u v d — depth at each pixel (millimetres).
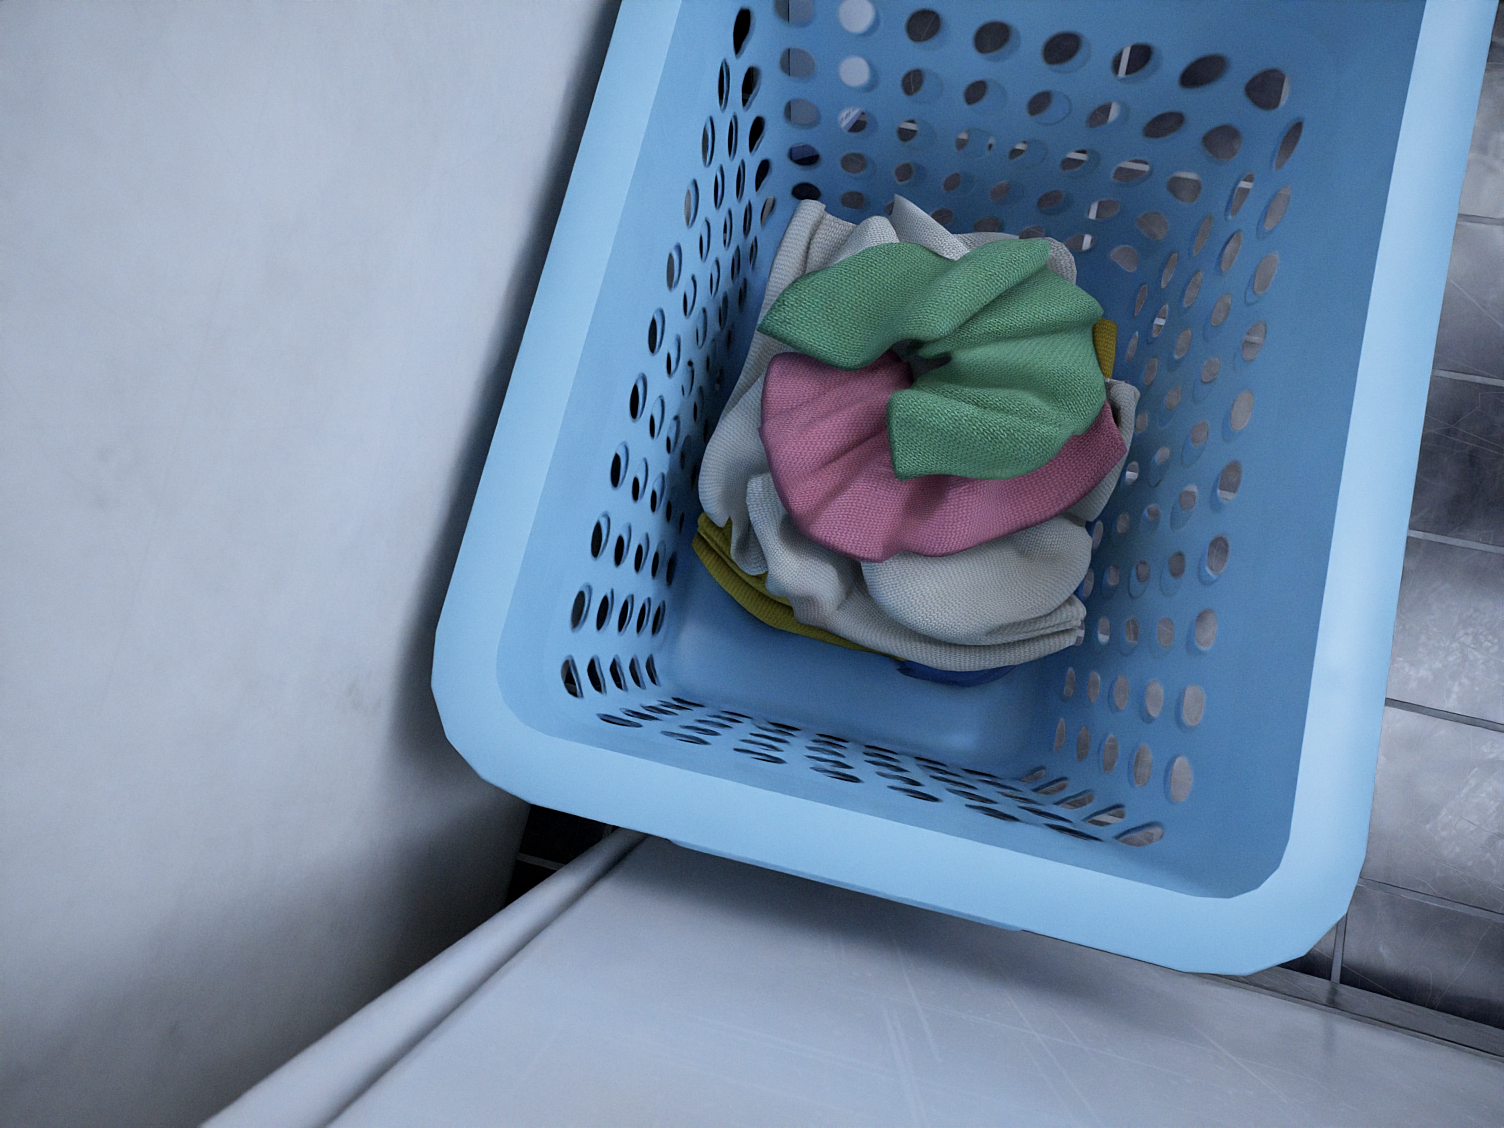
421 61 224
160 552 175
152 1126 218
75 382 148
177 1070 222
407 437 260
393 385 246
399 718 298
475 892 423
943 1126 162
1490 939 455
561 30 300
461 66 243
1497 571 484
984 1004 244
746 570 398
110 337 153
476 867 416
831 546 353
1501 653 477
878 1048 192
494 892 455
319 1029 293
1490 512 489
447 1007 169
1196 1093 215
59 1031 181
